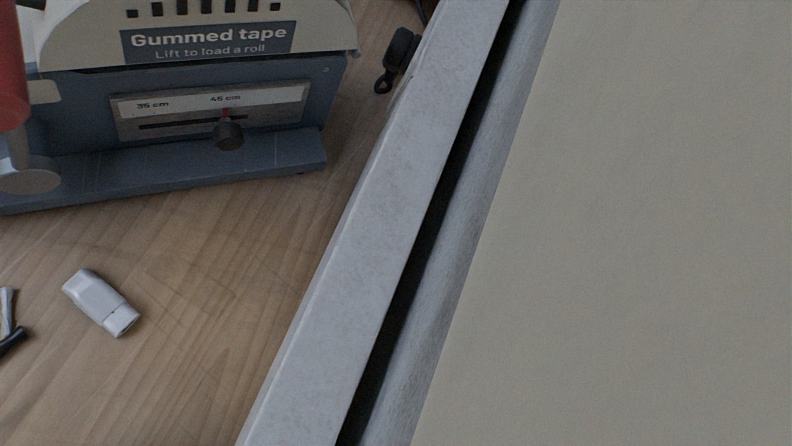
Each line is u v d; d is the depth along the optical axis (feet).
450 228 1.368
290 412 1.126
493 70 1.814
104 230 1.522
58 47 1.093
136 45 1.155
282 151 1.642
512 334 0.751
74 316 1.433
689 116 0.585
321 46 1.342
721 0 0.628
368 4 2.030
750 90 0.505
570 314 0.631
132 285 1.499
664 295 0.491
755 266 0.407
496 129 1.391
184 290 1.535
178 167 1.537
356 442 1.278
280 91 1.451
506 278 0.865
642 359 0.480
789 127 0.437
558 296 0.677
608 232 0.635
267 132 1.649
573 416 0.536
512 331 0.755
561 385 0.581
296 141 1.666
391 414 1.116
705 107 0.564
